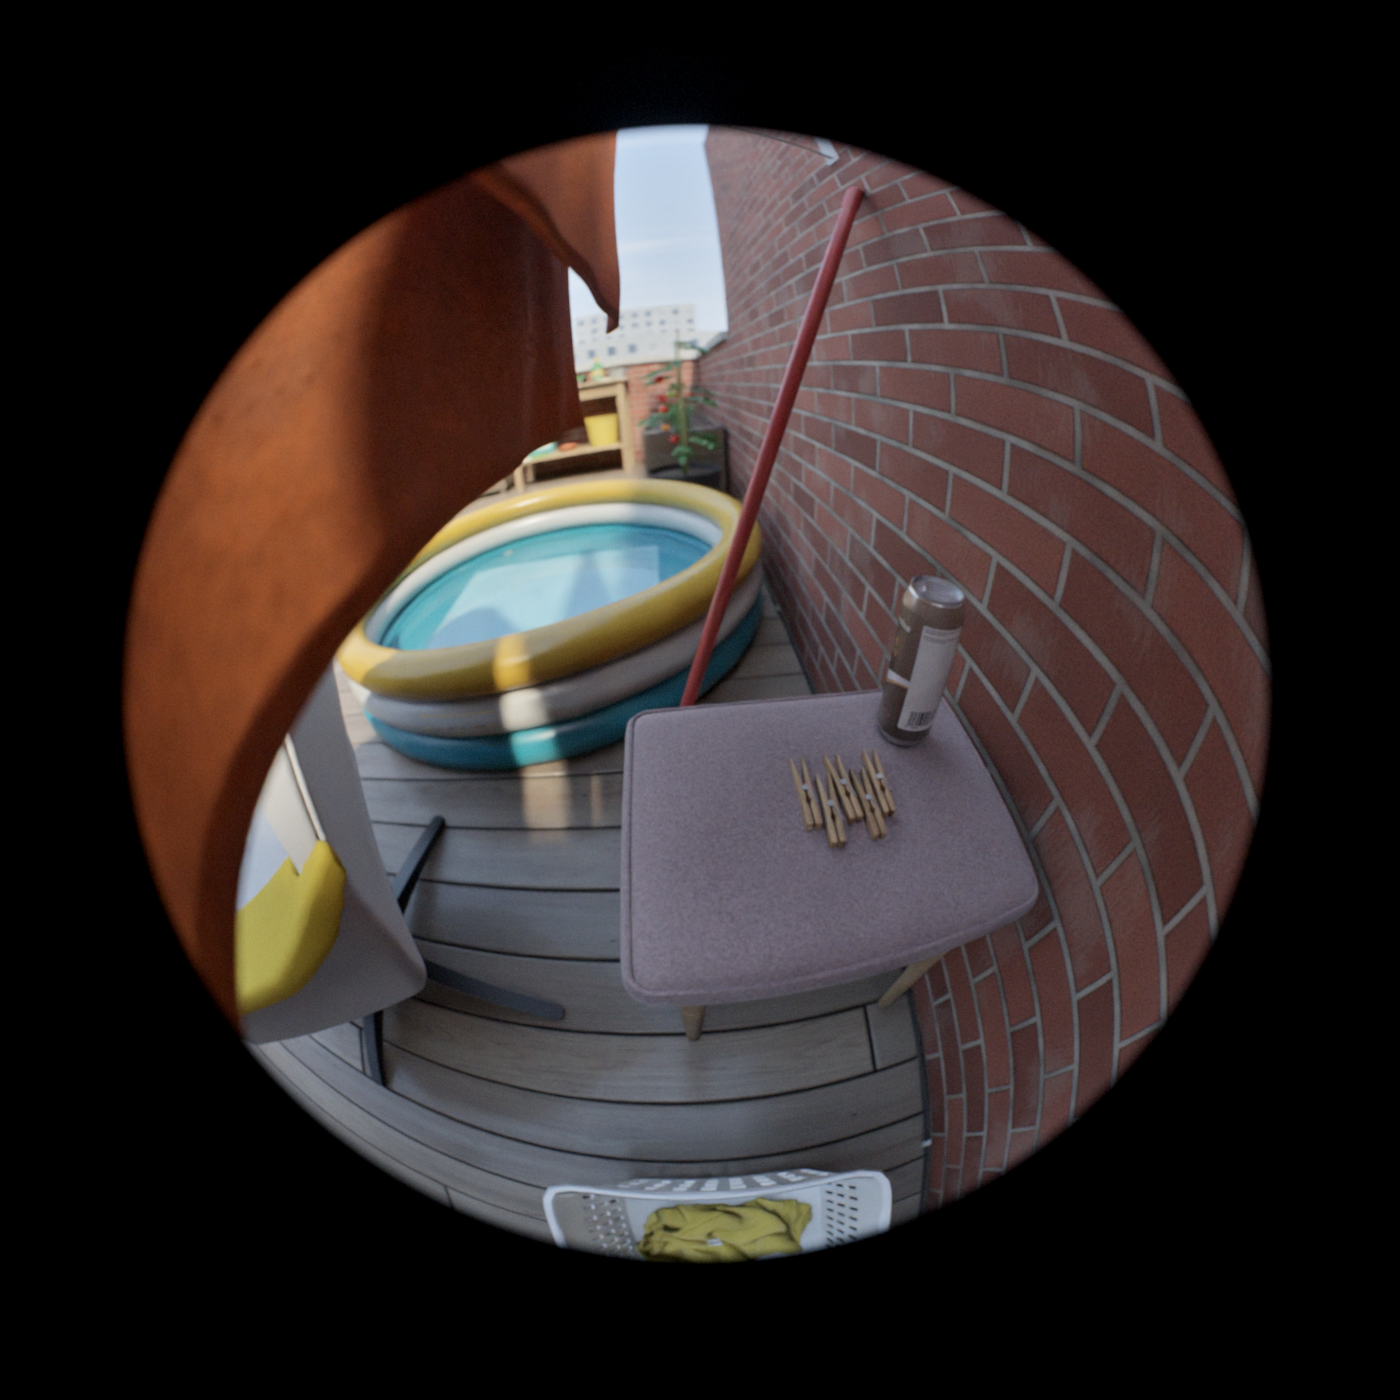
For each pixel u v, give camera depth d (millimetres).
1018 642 362
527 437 310
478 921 706
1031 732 349
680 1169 310
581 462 3652
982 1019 332
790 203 380
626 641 897
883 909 288
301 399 53
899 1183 168
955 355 306
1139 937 123
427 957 624
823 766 401
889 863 317
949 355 317
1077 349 112
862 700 470
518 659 823
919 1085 392
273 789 180
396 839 841
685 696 772
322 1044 316
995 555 377
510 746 945
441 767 1021
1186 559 102
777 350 959
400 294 70
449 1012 537
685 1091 461
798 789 372
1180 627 127
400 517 132
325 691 416
